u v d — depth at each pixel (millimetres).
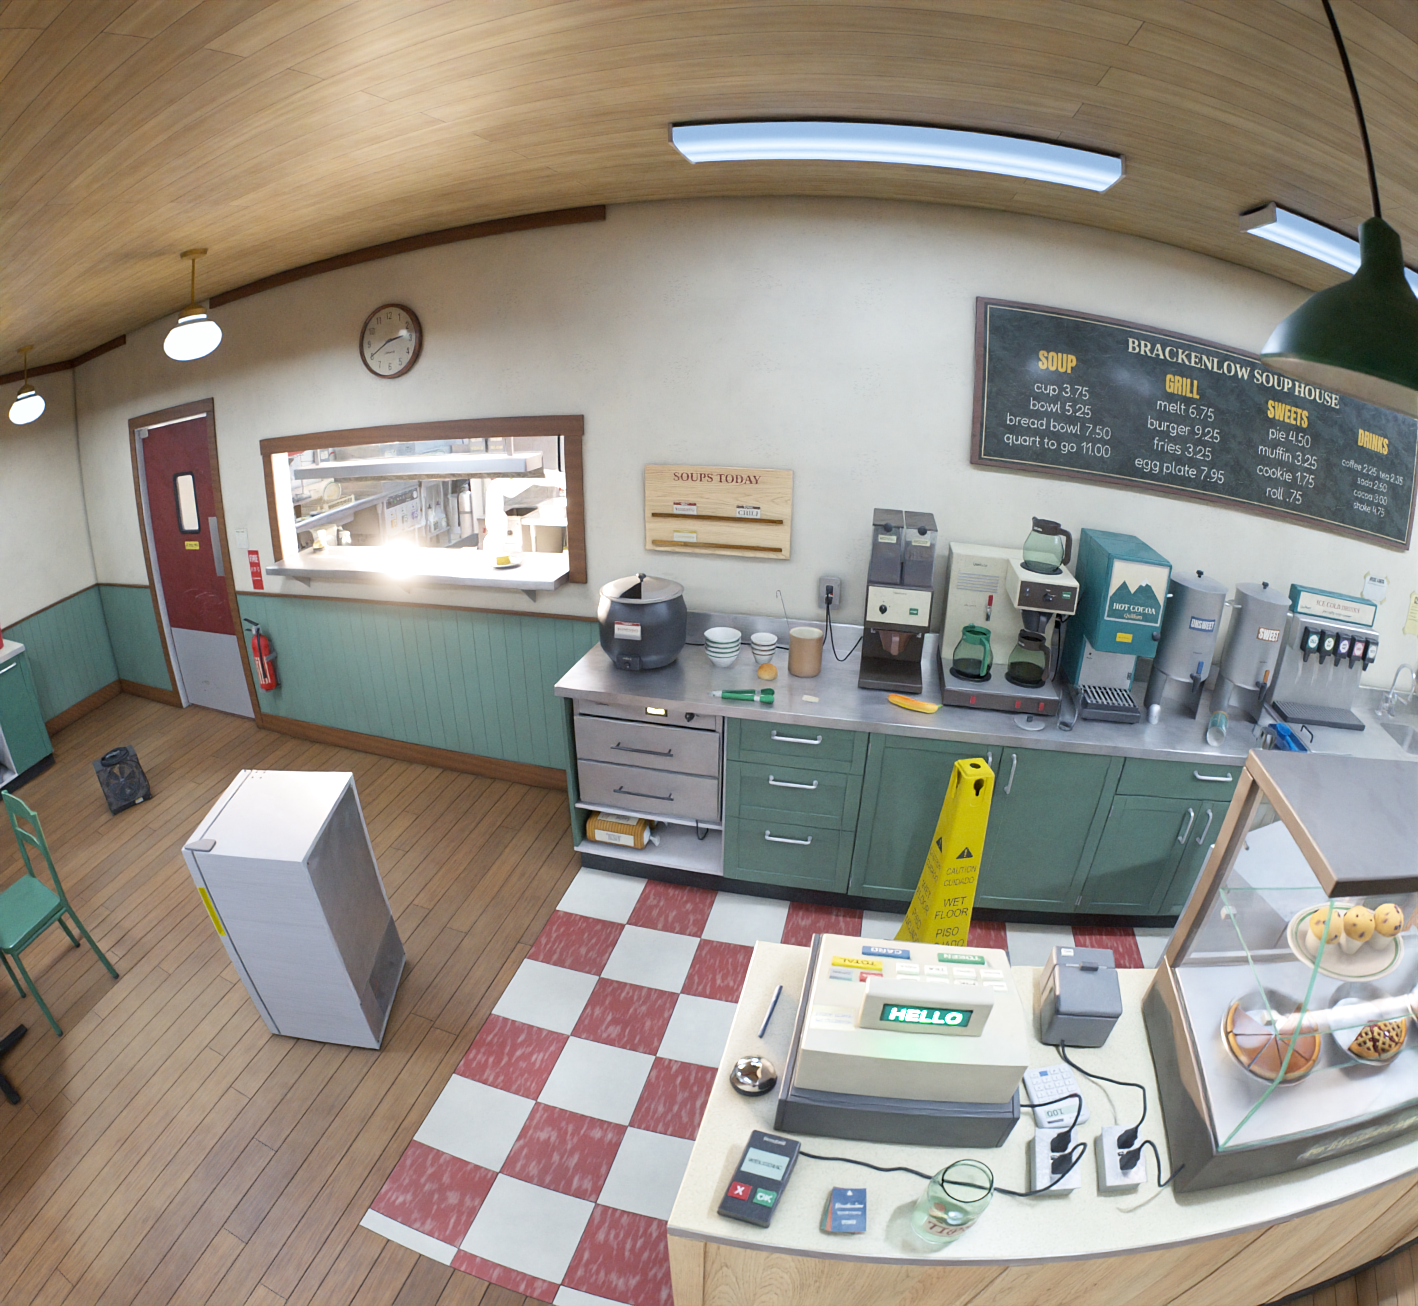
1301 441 2127
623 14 897
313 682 3906
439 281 2832
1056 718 2435
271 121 1079
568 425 2948
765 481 2843
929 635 2896
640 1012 2369
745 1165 936
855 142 1501
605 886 3014
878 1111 968
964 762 2160
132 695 4586
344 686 3845
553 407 2951
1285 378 2055
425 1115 1875
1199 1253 698
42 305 1829
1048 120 1202
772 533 2918
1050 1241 757
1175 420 2295
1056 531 2308
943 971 1152
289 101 1004
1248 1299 800
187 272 2322
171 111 822
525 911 2845
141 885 2668
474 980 2466
